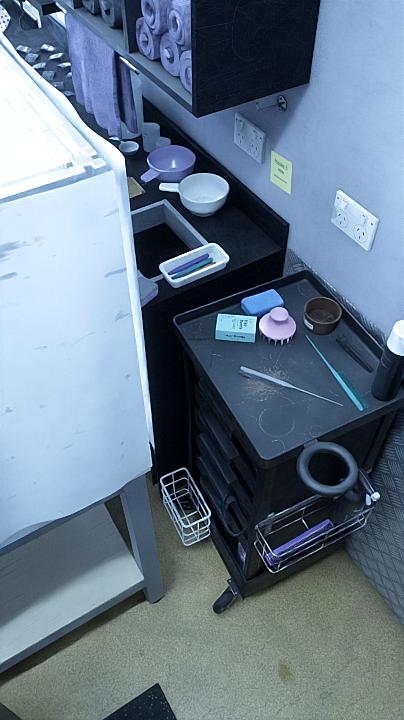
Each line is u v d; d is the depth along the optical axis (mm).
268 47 1014
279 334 1247
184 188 1521
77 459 962
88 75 1449
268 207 1410
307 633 1699
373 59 966
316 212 1268
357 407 1157
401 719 1561
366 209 1128
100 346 805
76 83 1570
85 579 1569
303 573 1809
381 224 1109
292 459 1157
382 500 1522
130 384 909
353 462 1043
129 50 1162
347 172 1131
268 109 1267
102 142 676
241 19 951
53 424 871
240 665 1646
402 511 1459
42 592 1548
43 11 1556
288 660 1653
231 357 1244
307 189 1263
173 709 1579
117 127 1442
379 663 1647
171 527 1908
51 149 664
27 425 848
